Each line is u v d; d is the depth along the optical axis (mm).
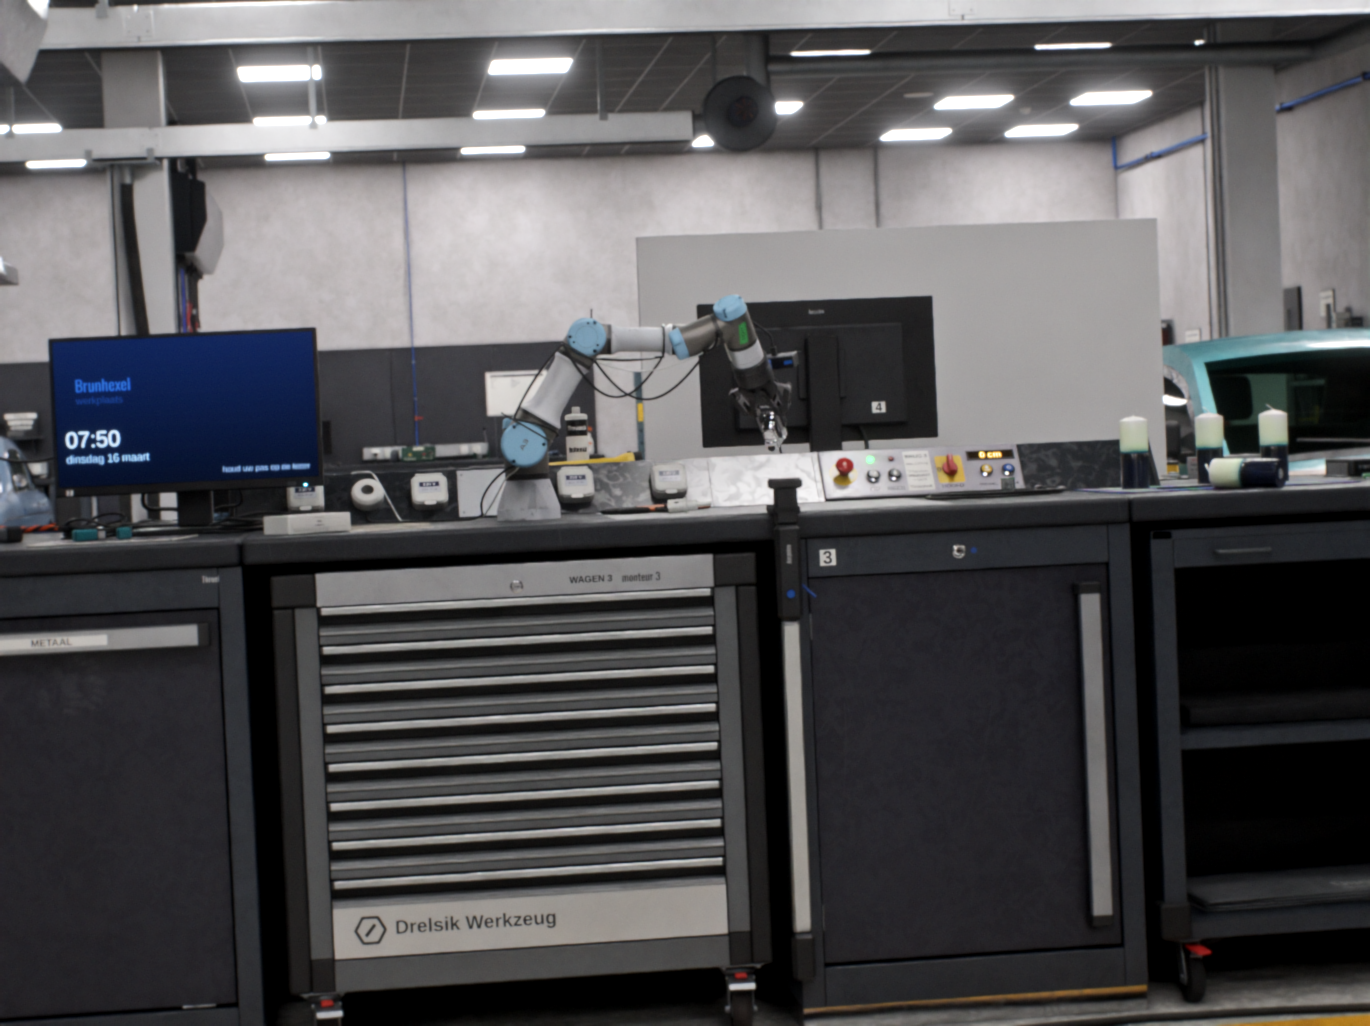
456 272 26114
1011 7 13784
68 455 5539
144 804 5070
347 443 26004
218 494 25797
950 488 5858
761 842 5208
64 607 5035
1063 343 7005
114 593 5045
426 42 13537
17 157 17814
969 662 5248
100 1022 5058
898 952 5243
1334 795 5931
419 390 26074
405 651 5141
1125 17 13853
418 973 5138
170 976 5082
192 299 23959
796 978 5179
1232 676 5898
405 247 26052
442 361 26094
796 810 5163
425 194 26064
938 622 5239
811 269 6934
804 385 6145
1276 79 22116
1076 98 23309
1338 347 10623
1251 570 5899
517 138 18193
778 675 5327
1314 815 5927
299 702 5104
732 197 26412
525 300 26197
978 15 13765
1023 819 5267
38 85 19692
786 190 26472
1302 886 5518
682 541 5155
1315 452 9975
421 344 26089
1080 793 5279
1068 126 25474
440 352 26090
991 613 5251
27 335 25655
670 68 20278
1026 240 6990
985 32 19123
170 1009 5098
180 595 5059
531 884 5178
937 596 5238
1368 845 5943
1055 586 5265
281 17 13358
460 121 18146
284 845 5103
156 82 18129
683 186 26353
